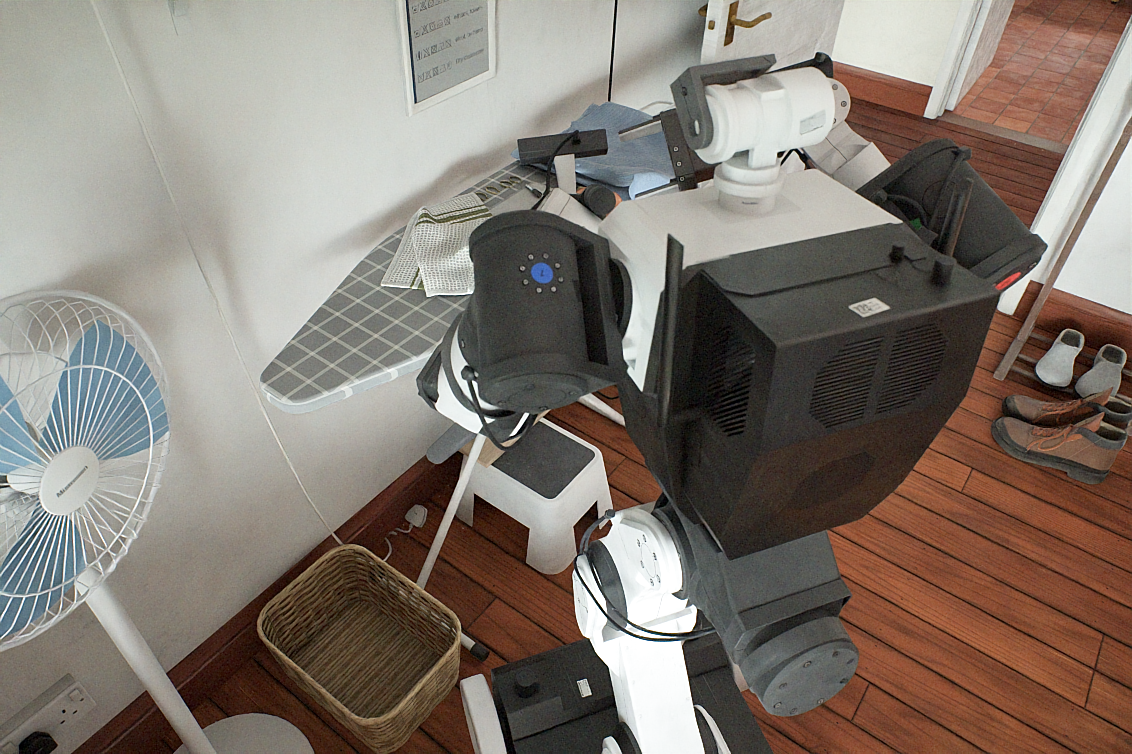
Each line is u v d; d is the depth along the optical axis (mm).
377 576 1807
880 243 670
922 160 781
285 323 1483
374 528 1983
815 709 1741
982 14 3732
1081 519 2145
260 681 1759
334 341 1261
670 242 588
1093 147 2383
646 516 969
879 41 3946
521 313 632
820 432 625
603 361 665
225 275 1330
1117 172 2392
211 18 1129
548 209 1020
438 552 1871
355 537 1931
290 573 1801
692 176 1075
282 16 1217
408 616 1805
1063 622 1914
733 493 672
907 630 1888
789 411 598
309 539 1815
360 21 1337
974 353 639
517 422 881
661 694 1321
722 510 700
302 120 1326
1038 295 2707
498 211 1556
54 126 1022
